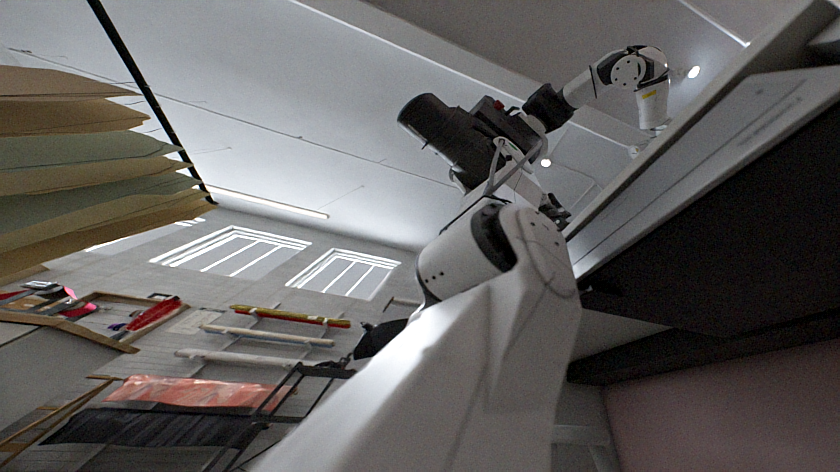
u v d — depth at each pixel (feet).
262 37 8.400
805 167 0.589
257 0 7.680
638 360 2.364
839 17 0.592
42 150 2.332
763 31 0.676
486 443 0.363
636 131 9.575
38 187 2.315
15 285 8.823
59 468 6.330
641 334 2.373
